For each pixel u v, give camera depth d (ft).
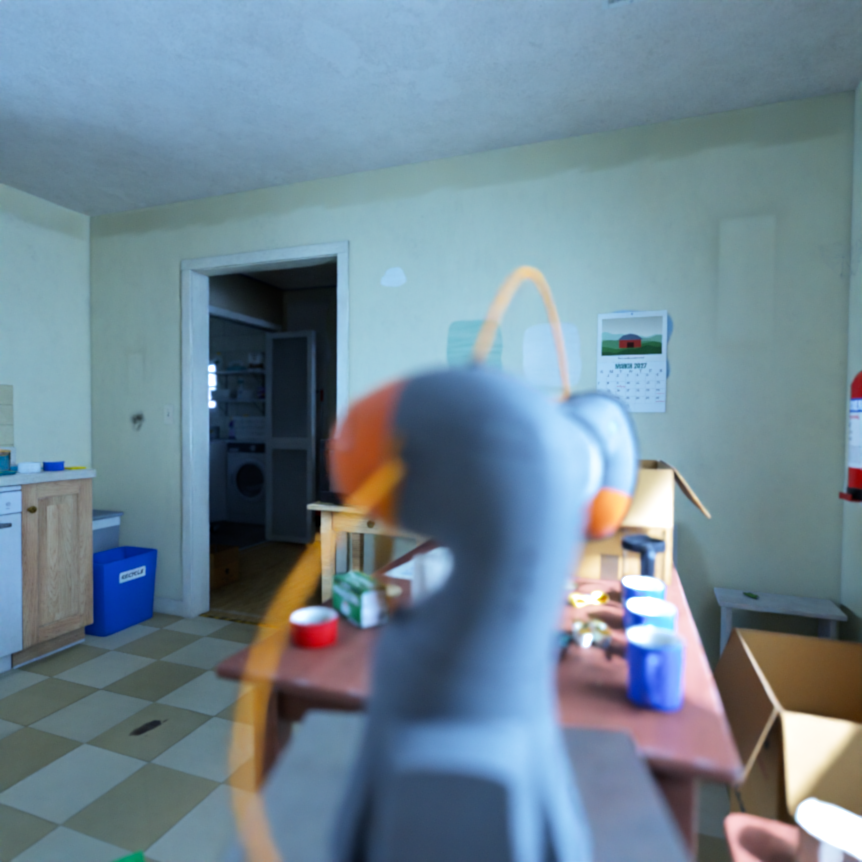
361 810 1.510
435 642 1.427
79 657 8.655
